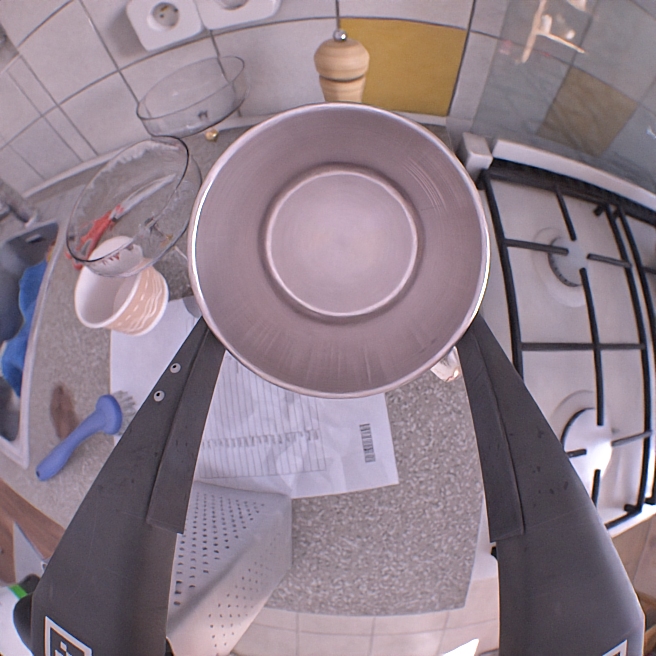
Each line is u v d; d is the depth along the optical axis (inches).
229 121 14.72
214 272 3.89
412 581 8.51
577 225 13.76
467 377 3.56
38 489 9.70
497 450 2.55
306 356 4.66
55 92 8.55
